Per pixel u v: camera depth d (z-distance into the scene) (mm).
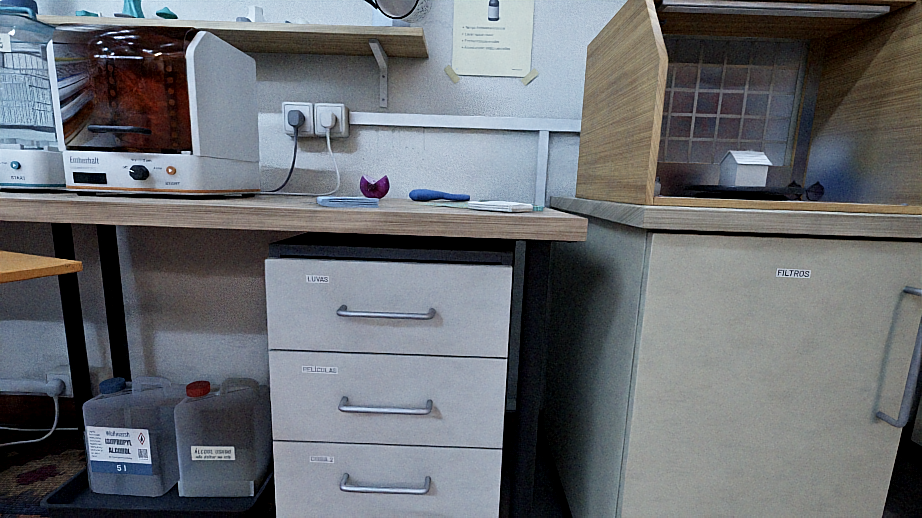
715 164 883
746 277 615
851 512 678
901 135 690
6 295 1296
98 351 1324
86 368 1249
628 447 664
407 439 746
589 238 900
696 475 670
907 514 1097
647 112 634
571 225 639
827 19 751
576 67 1169
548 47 1161
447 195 1085
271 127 1204
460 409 735
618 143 749
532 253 691
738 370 639
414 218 640
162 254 1270
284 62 1174
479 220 639
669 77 867
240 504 1040
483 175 1221
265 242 1260
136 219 644
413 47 1077
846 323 625
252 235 1257
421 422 740
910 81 679
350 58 1170
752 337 630
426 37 1159
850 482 669
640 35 670
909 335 627
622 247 714
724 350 634
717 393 646
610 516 725
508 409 1323
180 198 804
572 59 1165
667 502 678
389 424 742
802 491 673
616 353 724
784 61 860
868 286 615
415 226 642
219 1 1149
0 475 1116
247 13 1153
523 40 1153
